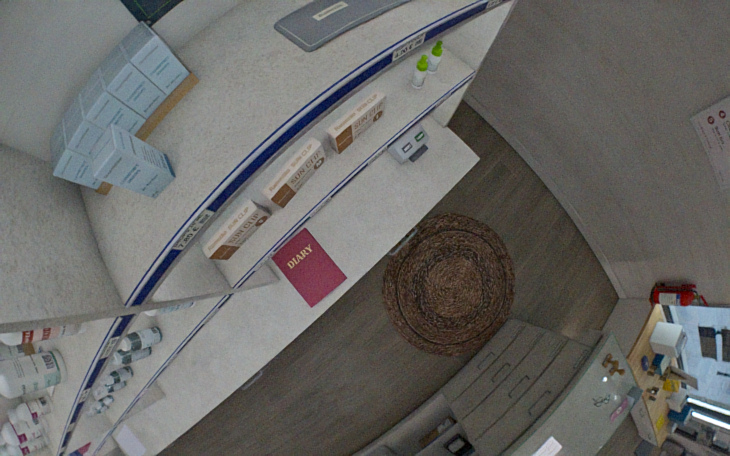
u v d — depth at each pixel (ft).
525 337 4.118
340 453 4.973
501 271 5.478
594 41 2.233
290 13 0.778
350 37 0.776
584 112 3.399
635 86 2.116
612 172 3.632
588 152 3.922
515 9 2.935
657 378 3.500
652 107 2.041
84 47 0.415
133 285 0.674
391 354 5.311
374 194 2.718
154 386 2.363
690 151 1.715
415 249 5.560
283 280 2.618
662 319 3.634
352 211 2.698
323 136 1.696
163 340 1.526
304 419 5.109
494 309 5.372
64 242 0.521
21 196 0.360
